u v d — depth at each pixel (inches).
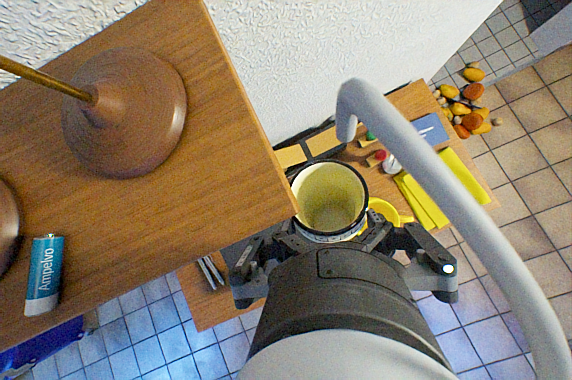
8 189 6.83
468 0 14.90
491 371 49.61
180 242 6.00
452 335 51.19
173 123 5.84
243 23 8.96
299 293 3.39
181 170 6.15
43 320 6.49
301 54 12.42
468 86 53.09
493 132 52.91
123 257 6.25
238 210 5.80
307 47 12.08
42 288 6.02
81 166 6.70
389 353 2.25
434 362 2.36
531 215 50.56
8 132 7.22
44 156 6.94
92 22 6.75
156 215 6.18
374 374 2.04
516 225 50.78
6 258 6.58
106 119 5.58
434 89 55.72
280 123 20.45
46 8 6.07
